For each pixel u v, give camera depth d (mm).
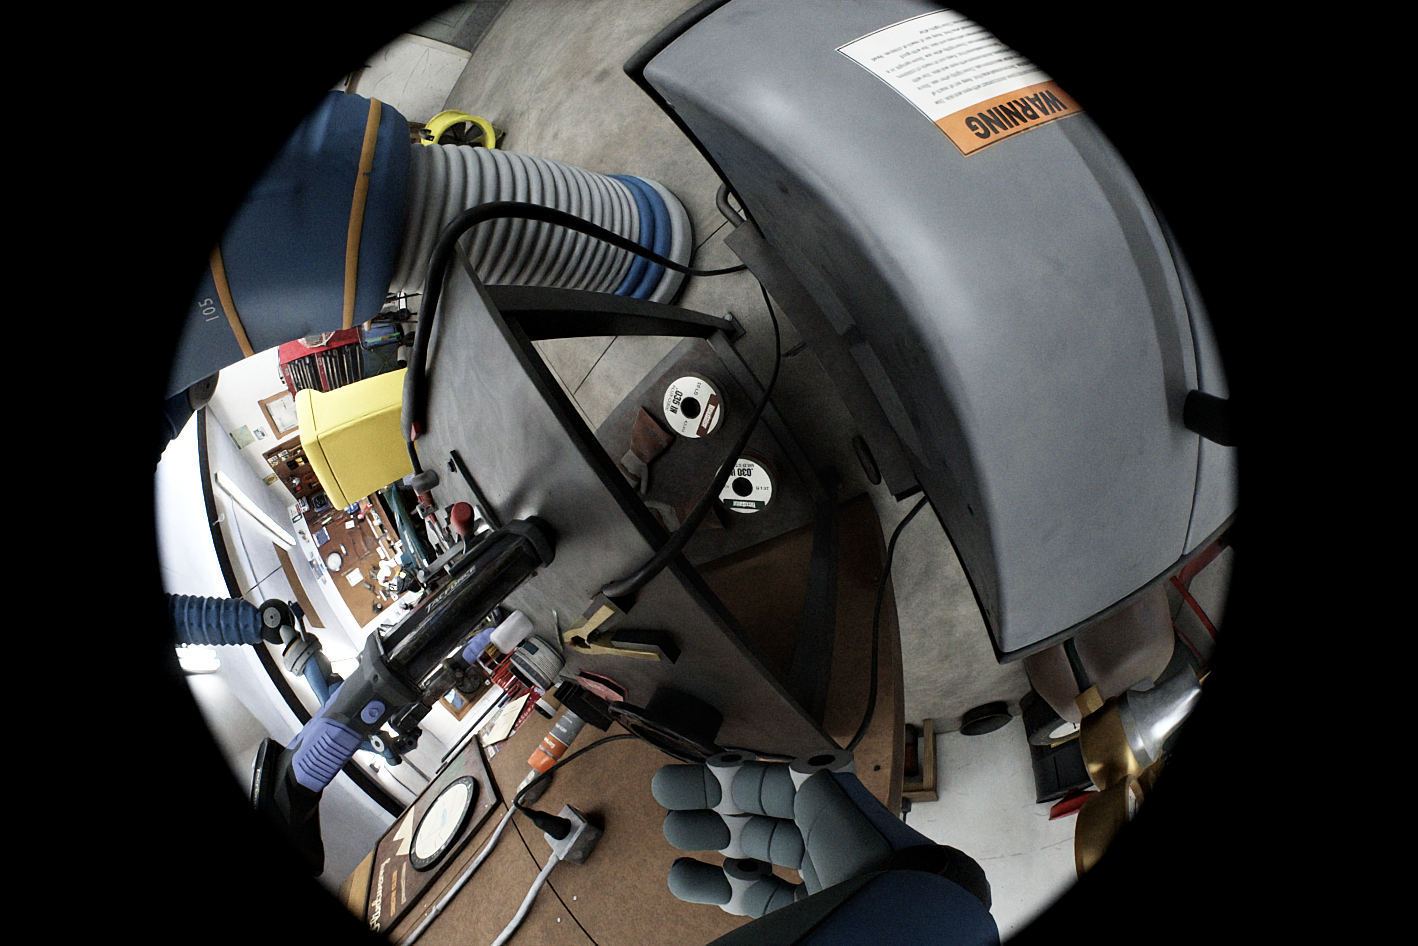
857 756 270
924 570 918
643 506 252
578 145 628
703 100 55
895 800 203
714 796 80
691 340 734
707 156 135
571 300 286
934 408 113
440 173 175
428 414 280
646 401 879
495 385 185
